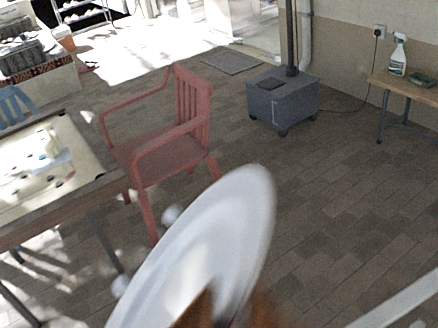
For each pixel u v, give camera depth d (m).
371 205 1.904
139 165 1.786
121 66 4.191
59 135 1.628
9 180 1.396
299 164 2.273
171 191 2.252
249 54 3.870
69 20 5.408
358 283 1.551
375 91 2.633
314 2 2.731
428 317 1.360
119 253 1.907
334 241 1.758
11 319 1.646
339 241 1.753
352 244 1.725
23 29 4.838
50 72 3.535
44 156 1.484
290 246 1.779
